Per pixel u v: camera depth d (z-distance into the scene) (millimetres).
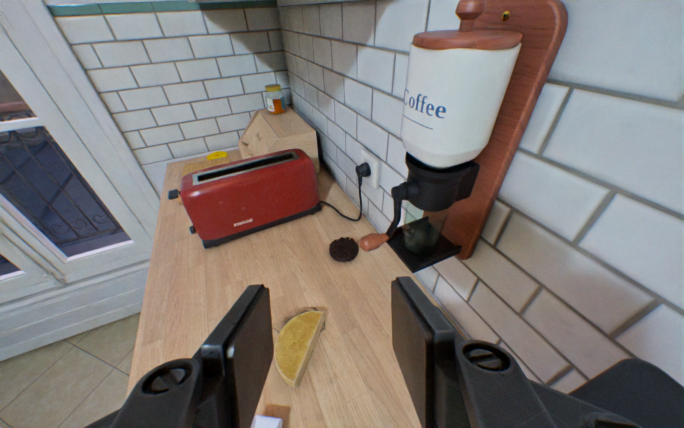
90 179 1124
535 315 358
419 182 343
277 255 700
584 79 239
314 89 912
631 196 234
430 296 585
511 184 335
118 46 909
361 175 660
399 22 436
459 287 492
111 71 938
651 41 197
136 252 1398
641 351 259
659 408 154
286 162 724
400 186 348
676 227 213
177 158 1193
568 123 260
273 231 776
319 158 1101
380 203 696
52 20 805
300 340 489
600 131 239
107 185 1164
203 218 668
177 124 1116
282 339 493
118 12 864
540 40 247
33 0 770
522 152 312
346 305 576
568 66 247
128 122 1041
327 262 674
